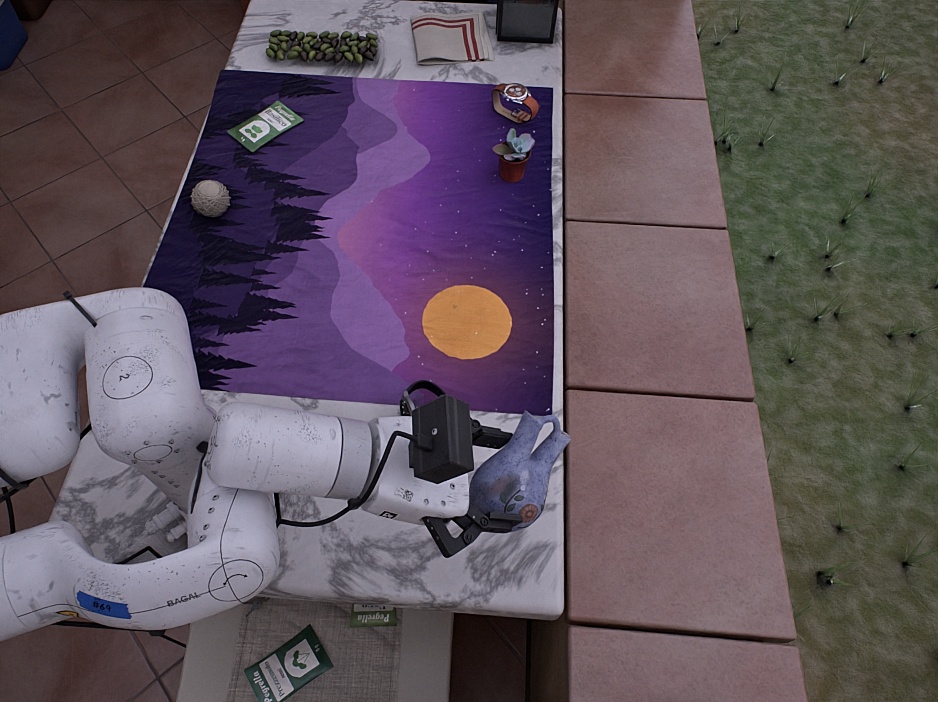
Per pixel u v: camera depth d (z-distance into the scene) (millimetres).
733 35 2594
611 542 866
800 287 1992
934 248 2064
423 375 966
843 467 1708
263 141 1200
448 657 1061
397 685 1040
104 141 2300
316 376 966
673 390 978
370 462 640
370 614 1086
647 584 840
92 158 2259
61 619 586
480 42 1345
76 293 1979
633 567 850
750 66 2501
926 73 2475
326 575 826
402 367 973
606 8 1442
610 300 1058
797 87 2441
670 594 834
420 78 1298
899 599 1547
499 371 969
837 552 1600
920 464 1712
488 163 1181
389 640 1073
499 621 1518
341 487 611
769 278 2009
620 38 1390
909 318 1935
